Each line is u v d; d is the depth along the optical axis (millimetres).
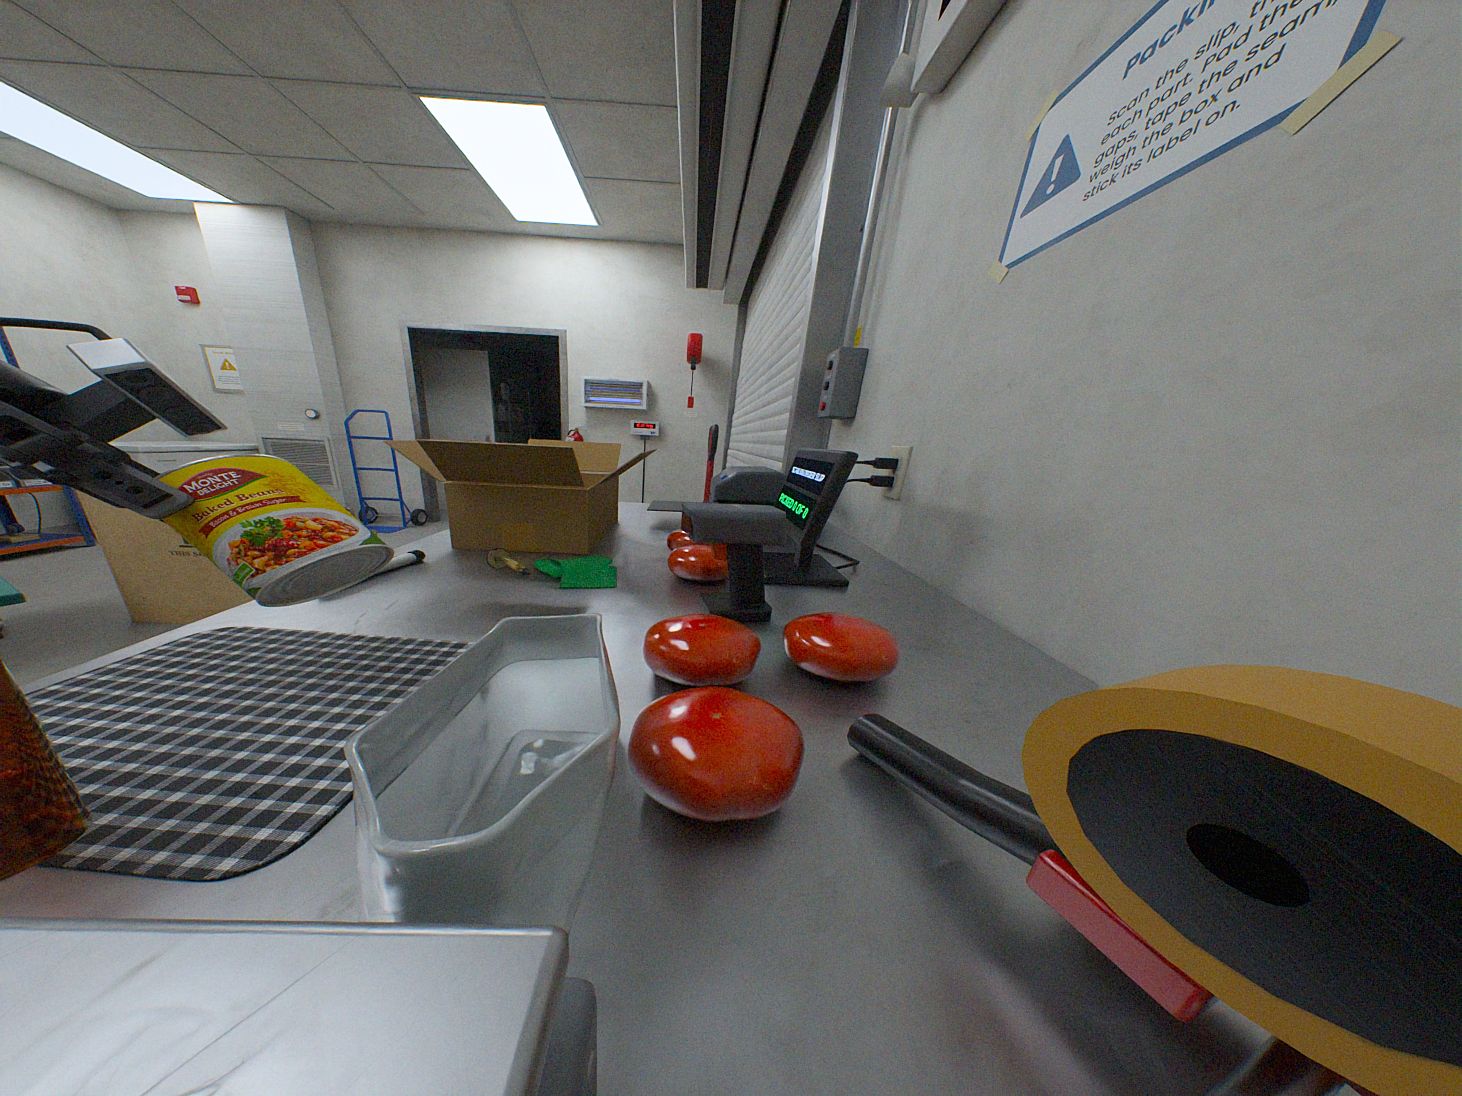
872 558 726
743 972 151
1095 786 135
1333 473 240
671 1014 139
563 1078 85
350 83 1921
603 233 3238
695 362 3365
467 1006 72
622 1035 133
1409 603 212
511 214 3003
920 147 751
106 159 2586
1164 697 120
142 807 200
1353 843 92
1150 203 351
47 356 2941
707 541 404
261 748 240
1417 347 215
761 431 1979
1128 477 352
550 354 7243
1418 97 221
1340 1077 119
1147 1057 134
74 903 162
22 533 2678
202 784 214
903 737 235
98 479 223
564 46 1688
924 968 155
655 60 1730
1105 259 387
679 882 180
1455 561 200
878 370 855
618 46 1676
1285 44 274
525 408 7456
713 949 157
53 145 2474
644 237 3270
